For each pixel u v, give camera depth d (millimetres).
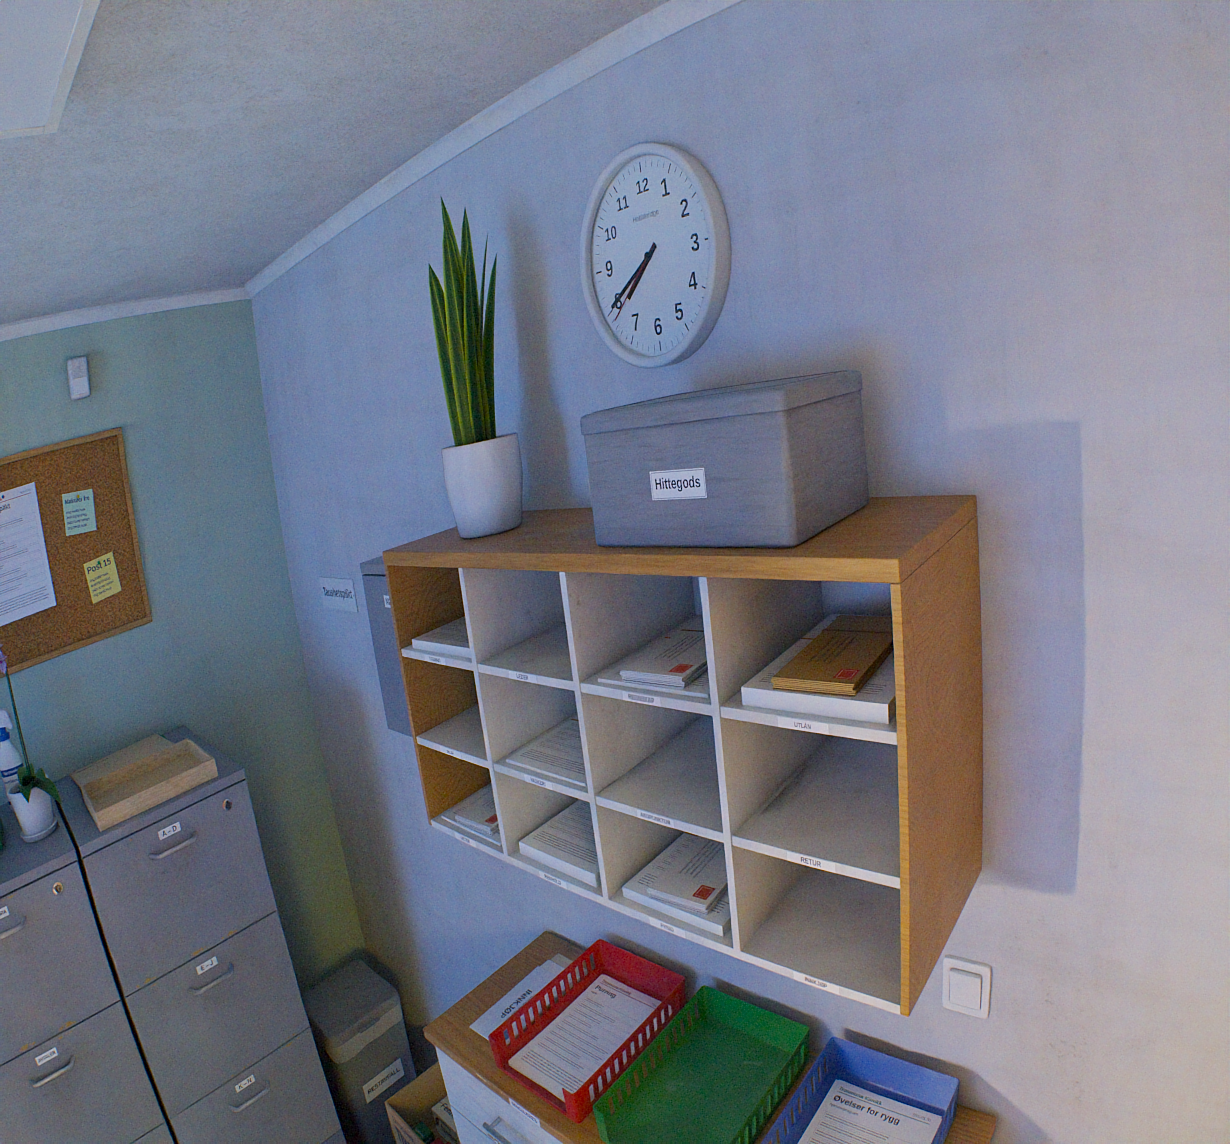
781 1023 1377
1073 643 951
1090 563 918
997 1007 1110
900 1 931
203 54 915
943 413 1019
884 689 877
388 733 2248
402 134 1469
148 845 1636
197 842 1736
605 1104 1274
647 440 1012
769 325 1174
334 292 2011
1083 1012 1010
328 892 2649
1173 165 753
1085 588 928
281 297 2240
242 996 1809
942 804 920
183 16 805
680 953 1578
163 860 1664
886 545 839
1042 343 910
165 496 2196
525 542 1260
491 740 1342
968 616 983
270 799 2482
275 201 1645
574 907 1792
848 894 1099
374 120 1357
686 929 1100
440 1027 1584
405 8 982
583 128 1337
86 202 1237
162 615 2194
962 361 987
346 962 2696
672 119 1212
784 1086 1270
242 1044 1799
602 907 1721
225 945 1781
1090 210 834
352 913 2724
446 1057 1564
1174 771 878
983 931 1108
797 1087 1295
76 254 1485
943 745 913
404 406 1869
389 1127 2335
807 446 918
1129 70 761
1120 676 913
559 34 1184
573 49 1254
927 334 1012
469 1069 1473
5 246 1250
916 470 1062
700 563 956
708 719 1365
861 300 1067
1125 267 820
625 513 1062
